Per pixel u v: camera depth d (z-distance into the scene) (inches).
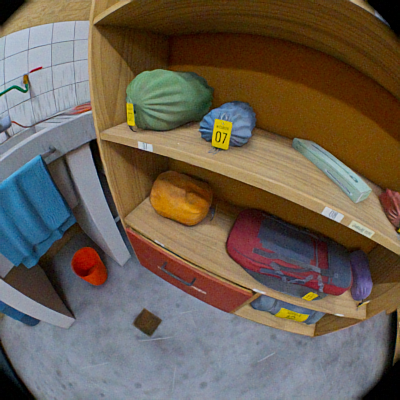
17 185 8.50
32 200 10.77
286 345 21.63
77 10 10.05
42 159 10.63
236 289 19.67
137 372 17.09
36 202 11.25
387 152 9.80
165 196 22.78
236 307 23.81
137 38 12.51
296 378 13.91
